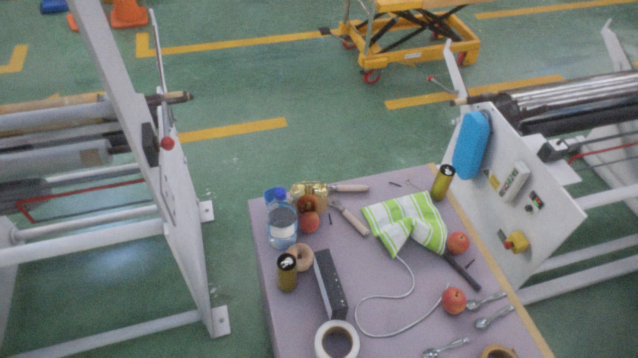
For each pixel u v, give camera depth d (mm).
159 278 1933
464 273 1179
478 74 3162
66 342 1579
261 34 3365
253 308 1864
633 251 2177
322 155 2511
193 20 3450
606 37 2328
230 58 3122
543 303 1956
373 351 1039
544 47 3474
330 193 1364
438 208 1348
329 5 3746
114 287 1893
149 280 1924
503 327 1098
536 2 4013
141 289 1893
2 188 1553
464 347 1058
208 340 1761
